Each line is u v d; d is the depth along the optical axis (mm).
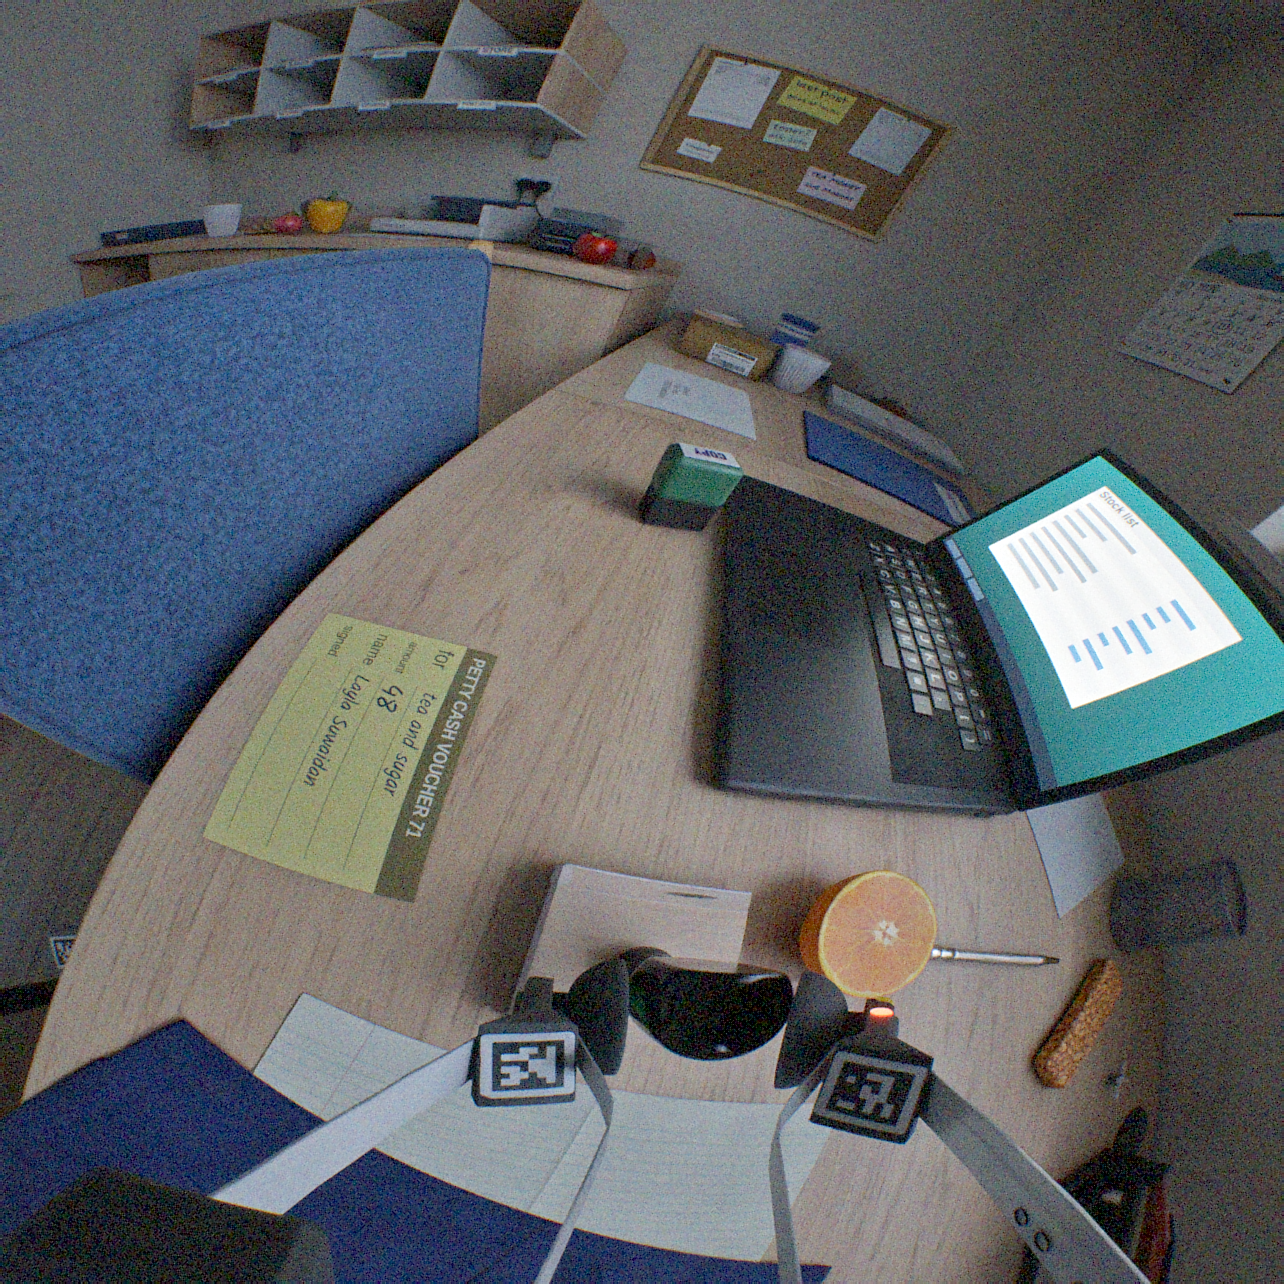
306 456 203
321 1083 70
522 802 181
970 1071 116
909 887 168
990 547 367
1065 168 368
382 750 174
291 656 186
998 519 371
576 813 185
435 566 249
